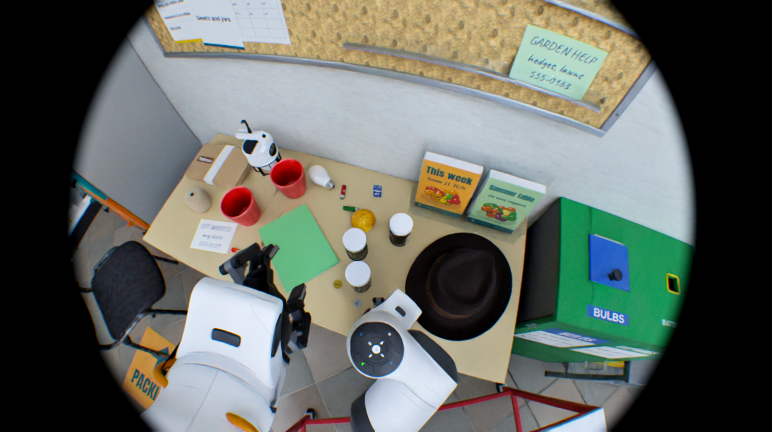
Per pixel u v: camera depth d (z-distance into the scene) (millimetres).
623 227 643
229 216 713
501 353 628
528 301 709
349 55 527
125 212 847
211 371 146
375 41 481
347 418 1089
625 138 464
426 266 740
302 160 924
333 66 557
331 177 887
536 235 792
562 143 550
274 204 841
